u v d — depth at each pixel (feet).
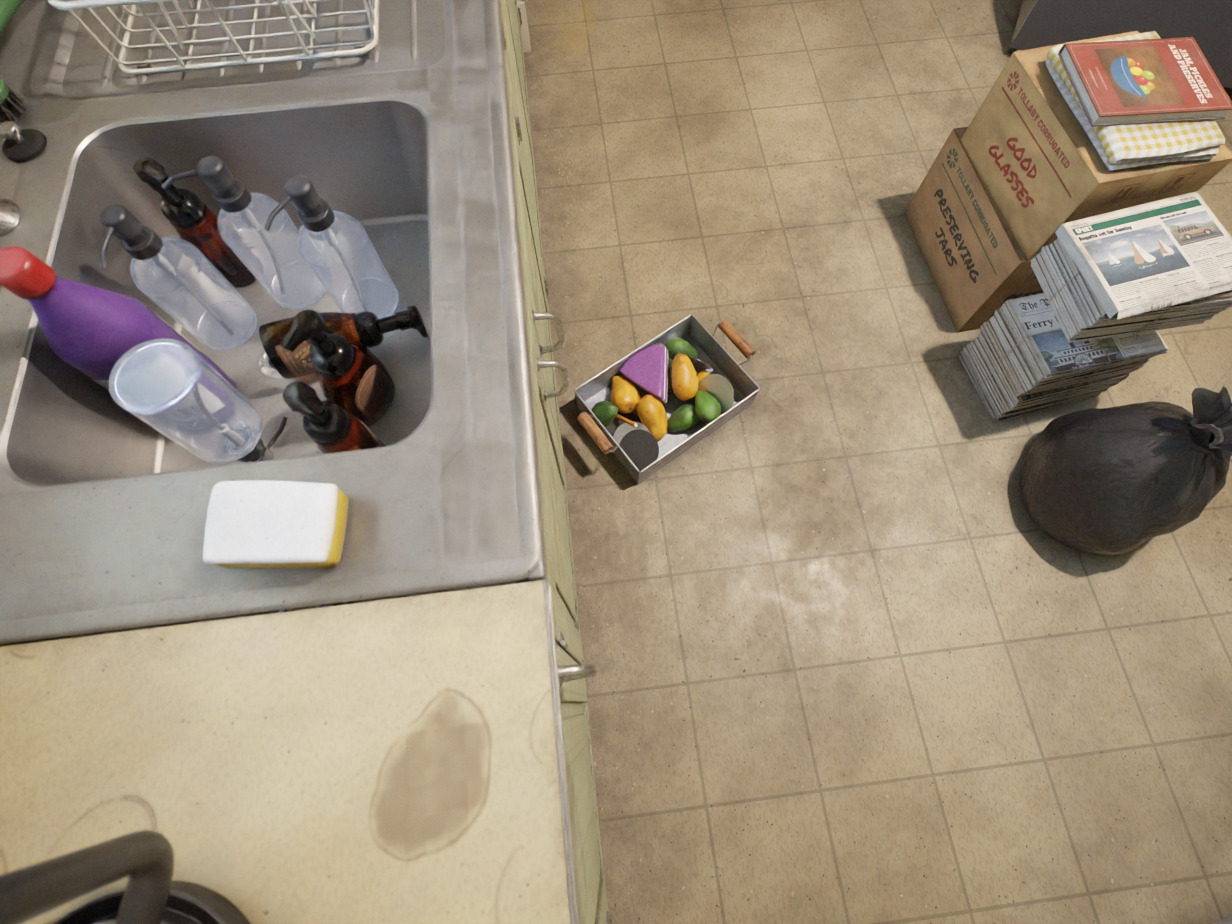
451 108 2.326
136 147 2.401
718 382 4.904
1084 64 3.894
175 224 2.416
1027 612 4.524
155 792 1.508
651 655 4.436
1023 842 4.006
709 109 6.341
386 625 1.646
